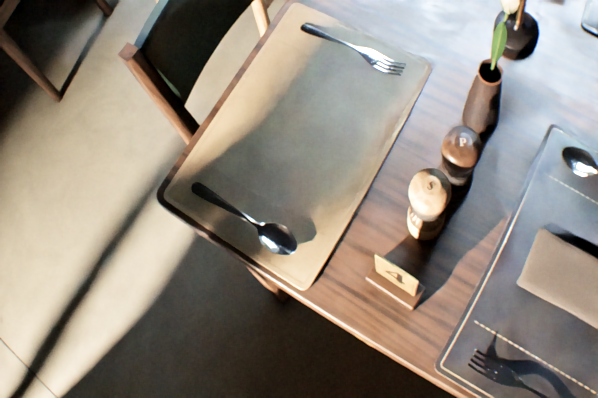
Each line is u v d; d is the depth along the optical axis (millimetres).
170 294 1633
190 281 1635
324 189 853
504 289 709
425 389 1322
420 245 779
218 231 869
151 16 964
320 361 1436
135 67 939
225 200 878
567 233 712
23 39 2259
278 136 912
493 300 708
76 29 2196
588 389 613
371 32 955
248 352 1499
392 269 694
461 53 891
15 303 1748
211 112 971
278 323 1513
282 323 1510
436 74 888
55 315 1695
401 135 861
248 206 874
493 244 747
